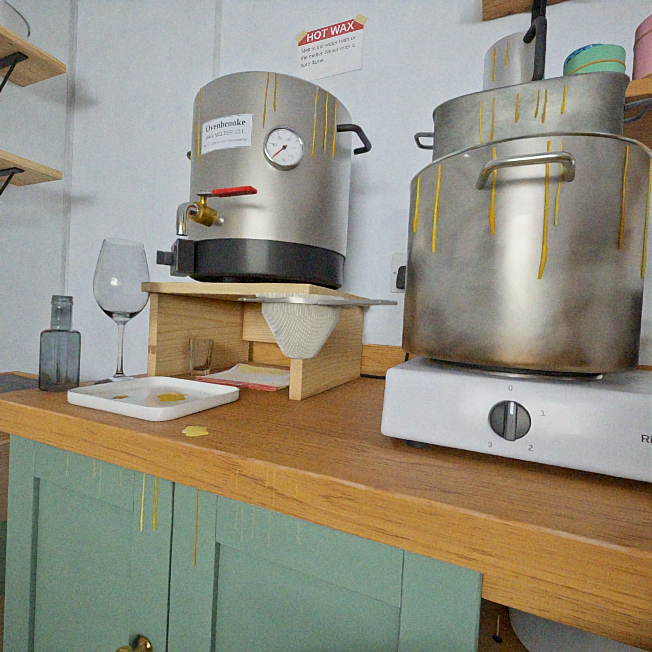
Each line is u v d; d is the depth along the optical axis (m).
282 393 0.585
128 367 1.154
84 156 1.236
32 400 0.465
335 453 0.336
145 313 1.125
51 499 0.474
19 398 0.471
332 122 0.618
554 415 0.314
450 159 0.375
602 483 0.300
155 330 0.652
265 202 0.572
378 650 0.304
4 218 1.108
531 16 0.712
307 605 0.329
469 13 0.760
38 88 1.170
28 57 0.989
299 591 0.332
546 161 0.295
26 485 0.482
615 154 0.324
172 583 0.382
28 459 0.480
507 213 0.338
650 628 0.258
